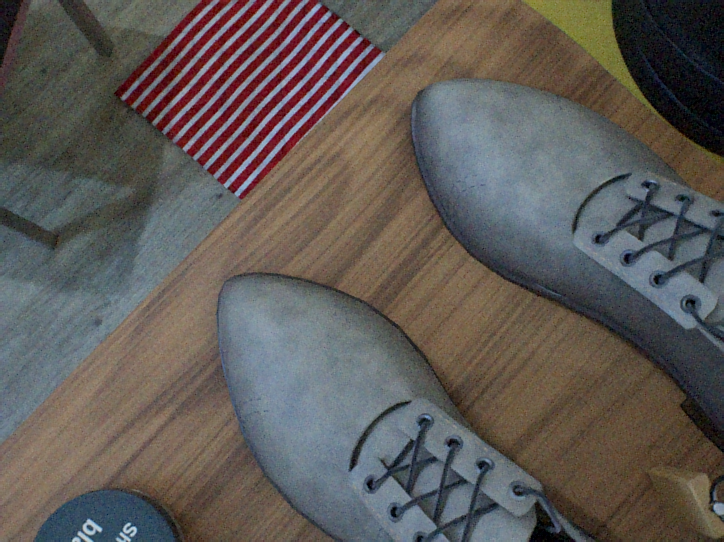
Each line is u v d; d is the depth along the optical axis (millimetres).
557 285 379
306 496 352
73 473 392
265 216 414
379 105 425
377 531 330
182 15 1295
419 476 322
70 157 1252
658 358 379
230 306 365
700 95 381
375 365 346
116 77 1276
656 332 352
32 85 1273
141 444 394
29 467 392
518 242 370
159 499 389
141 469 392
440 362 401
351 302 373
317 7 1285
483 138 368
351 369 345
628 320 364
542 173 360
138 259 1224
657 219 338
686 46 373
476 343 403
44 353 1199
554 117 370
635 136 422
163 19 1293
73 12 1139
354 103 425
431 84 398
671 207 335
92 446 394
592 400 398
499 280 409
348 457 335
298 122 1256
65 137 1258
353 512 336
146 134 1259
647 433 395
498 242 378
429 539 300
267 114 1258
